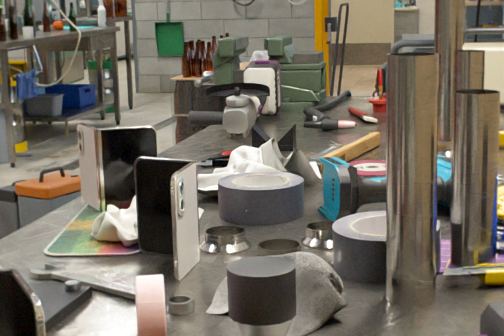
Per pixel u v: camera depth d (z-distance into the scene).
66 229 1.259
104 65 8.865
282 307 0.818
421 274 0.936
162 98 9.987
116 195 1.347
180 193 1.024
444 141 1.699
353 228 1.073
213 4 10.133
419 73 0.895
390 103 0.915
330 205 1.313
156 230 1.130
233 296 0.824
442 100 1.686
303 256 0.905
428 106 0.904
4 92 6.313
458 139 1.013
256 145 1.808
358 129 2.034
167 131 7.794
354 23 12.724
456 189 1.026
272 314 0.815
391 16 12.605
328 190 1.319
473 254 1.028
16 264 1.116
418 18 14.183
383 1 12.586
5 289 0.691
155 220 1.128
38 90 7.647
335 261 1.055
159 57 10.397
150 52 10.410
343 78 11.494
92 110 7.738
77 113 7.535
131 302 0.974
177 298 0.956
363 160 1.692
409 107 0.902
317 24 7.612
